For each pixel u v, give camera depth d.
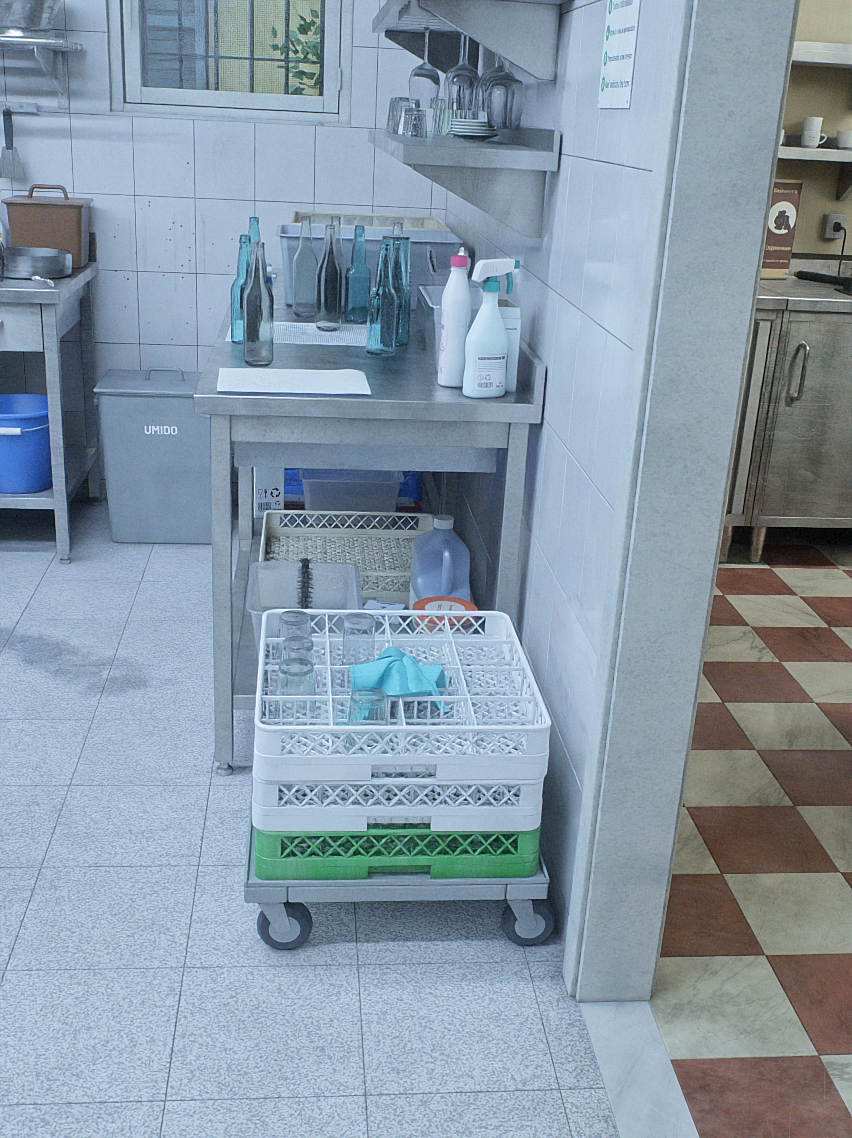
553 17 2.309
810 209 4.310
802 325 3.851
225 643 2.574
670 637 1.818
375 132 3.254
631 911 1.997
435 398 2.428
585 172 2.105
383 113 4.066
